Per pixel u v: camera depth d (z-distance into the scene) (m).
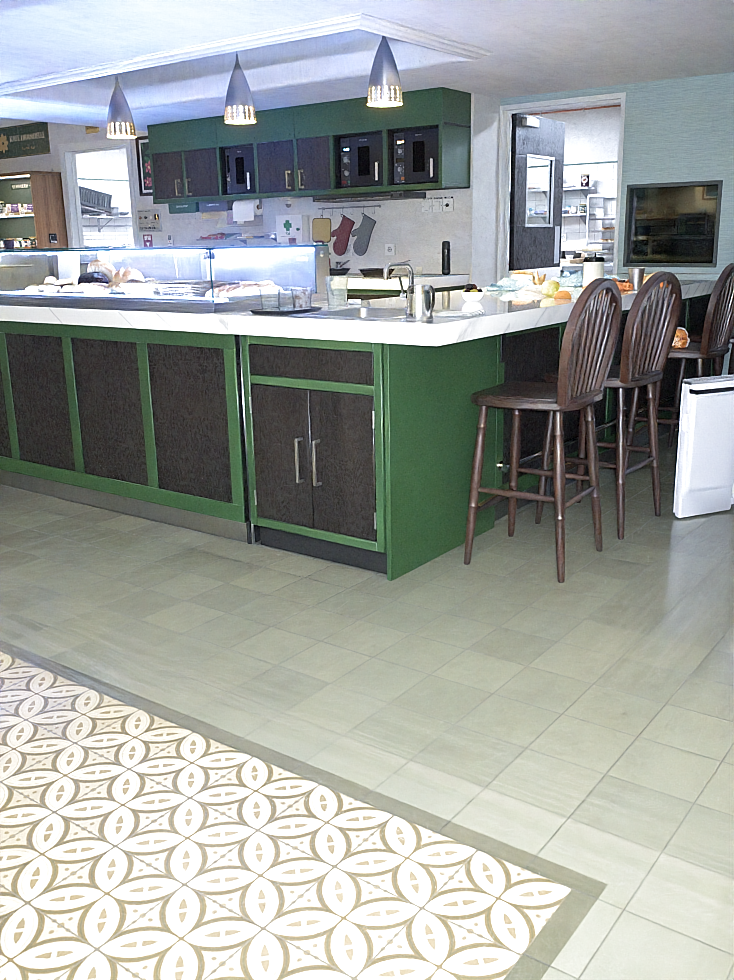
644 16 4.173
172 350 3.724
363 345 3.153
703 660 2.655
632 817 1.948
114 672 2.657
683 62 5.327
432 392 3.356
